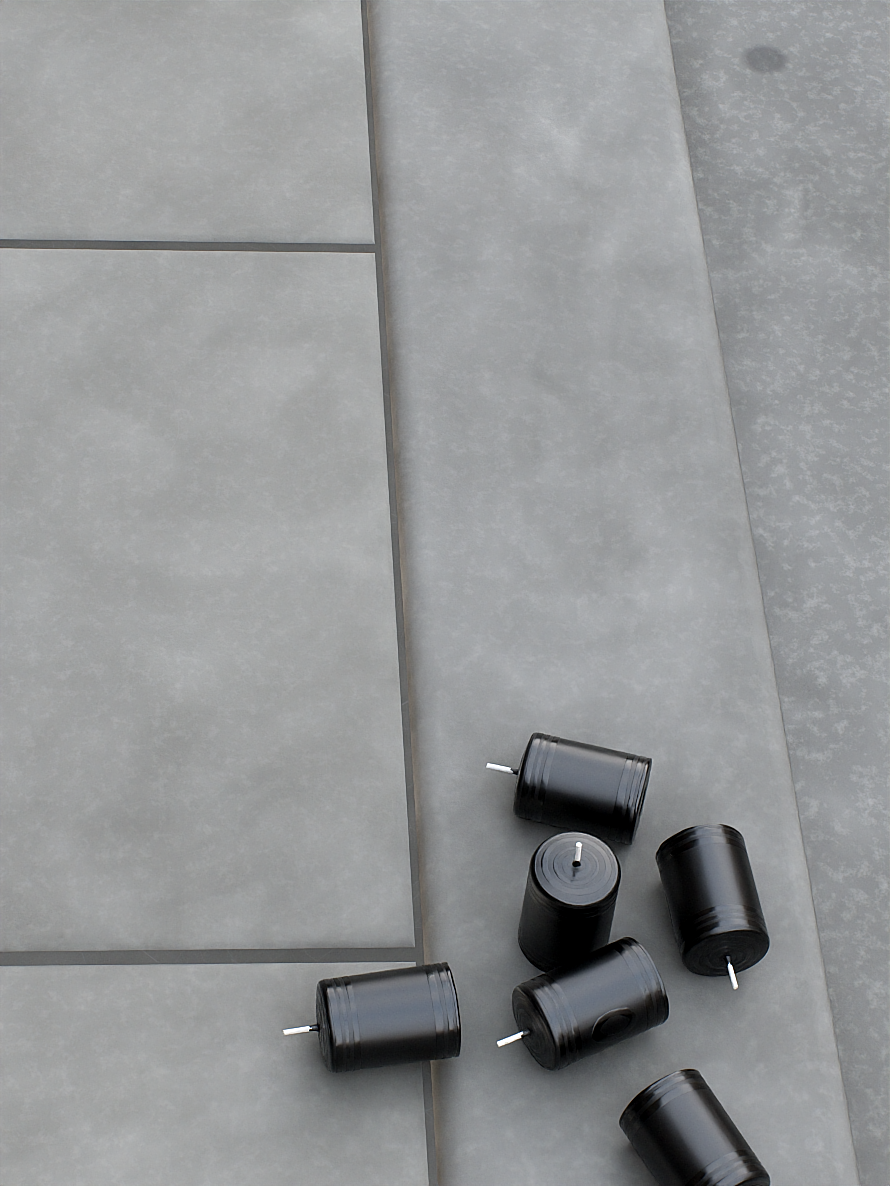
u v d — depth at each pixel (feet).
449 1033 3.449
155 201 4.496
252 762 3.801
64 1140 3.419
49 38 4.734
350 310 4.369
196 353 4.286
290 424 4.205
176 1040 3.519
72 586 3.976
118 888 3.657
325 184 4.549
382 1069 3.513
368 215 4.513
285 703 3.869
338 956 3.625
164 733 3.822
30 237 4.433
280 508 4.097
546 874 3.521
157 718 3.838
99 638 3.919
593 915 3.523
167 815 3.736
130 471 4.123
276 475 4.138
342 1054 3.434
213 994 3.565
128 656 3.903
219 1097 3.471
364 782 3.793
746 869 3.628
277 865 3.697
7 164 4.527
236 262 4.420
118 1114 3.447
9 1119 3.432
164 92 4.666
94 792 3.752
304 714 3.860
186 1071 3.492
